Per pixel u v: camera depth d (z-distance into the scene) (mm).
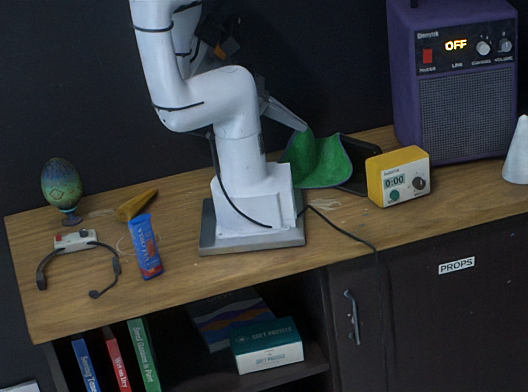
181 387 1909
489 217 1847
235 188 1728
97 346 2019
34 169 1867
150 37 1492
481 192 1885
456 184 1912
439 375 2055
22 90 1774
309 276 1891
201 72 1735
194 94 1579
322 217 1802
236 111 1639
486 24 1792
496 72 1855
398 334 1946
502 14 1792
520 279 1997
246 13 1868
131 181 1965
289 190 1729
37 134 1831
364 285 1843
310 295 1932
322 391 2099
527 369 2155
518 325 2068
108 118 1872
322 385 2080
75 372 1955
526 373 2161
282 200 1739
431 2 1838
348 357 1926
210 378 1927
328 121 2072
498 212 1849
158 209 1878
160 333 2046
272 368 1945
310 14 1922
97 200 1915
